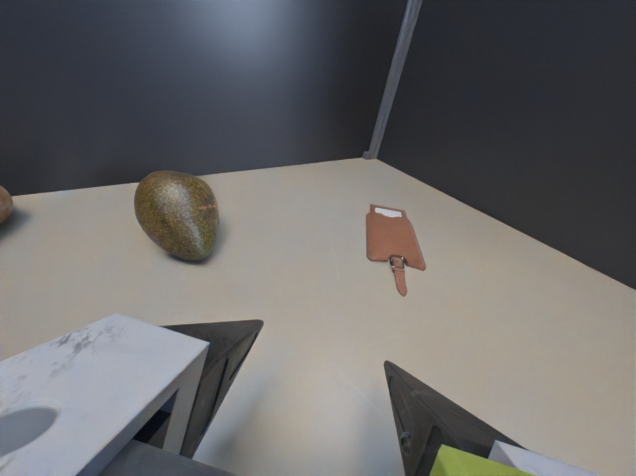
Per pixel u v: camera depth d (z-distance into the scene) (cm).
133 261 20.8
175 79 27.9
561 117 27.8
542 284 25.4
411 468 6.4
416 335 18.3
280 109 37.3
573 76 26.1
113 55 24.0
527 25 28.1
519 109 30.9
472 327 19.6
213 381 5.5
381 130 51.7
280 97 36.2
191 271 20.7
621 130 24.3
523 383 16.2
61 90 23.5
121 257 21.0
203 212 19.9
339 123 45.7
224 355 5.8
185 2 24.5
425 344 17.7
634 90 23.0
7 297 16.6
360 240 27.8
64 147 26.2
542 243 32.8
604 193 26.6
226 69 30.1
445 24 35.7
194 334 6.4
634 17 21.9
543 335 19.8
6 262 19.0
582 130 26.7
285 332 17.1
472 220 35.9
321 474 11.4
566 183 29.0
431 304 21.1
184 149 33.2
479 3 31.4
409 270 24.5
